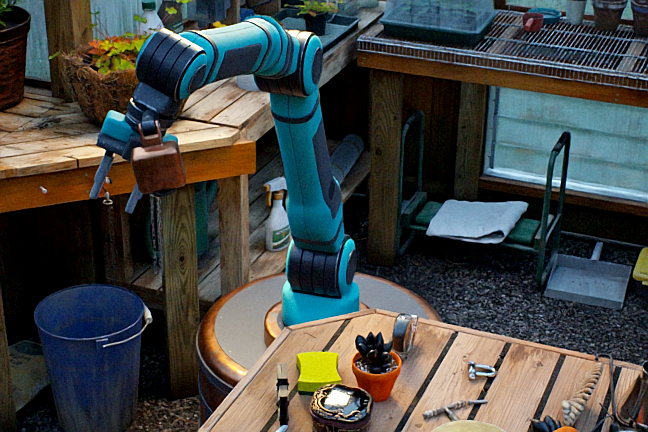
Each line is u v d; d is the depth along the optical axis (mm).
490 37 3675
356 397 1859
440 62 3606
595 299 3831
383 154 3853
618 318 3746
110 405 3113
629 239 4164
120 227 3349
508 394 1958
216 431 1859
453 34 3581
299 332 2122
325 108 4465
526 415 1906
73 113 3122
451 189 4350
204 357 2747
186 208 3083
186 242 3125
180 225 3097
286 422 1866
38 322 3106
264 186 3488
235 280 3269
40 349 3398
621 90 3428
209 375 2720
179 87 1706
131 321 3216
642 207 4050
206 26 3530
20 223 3581
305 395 1949
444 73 3616
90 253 3404
